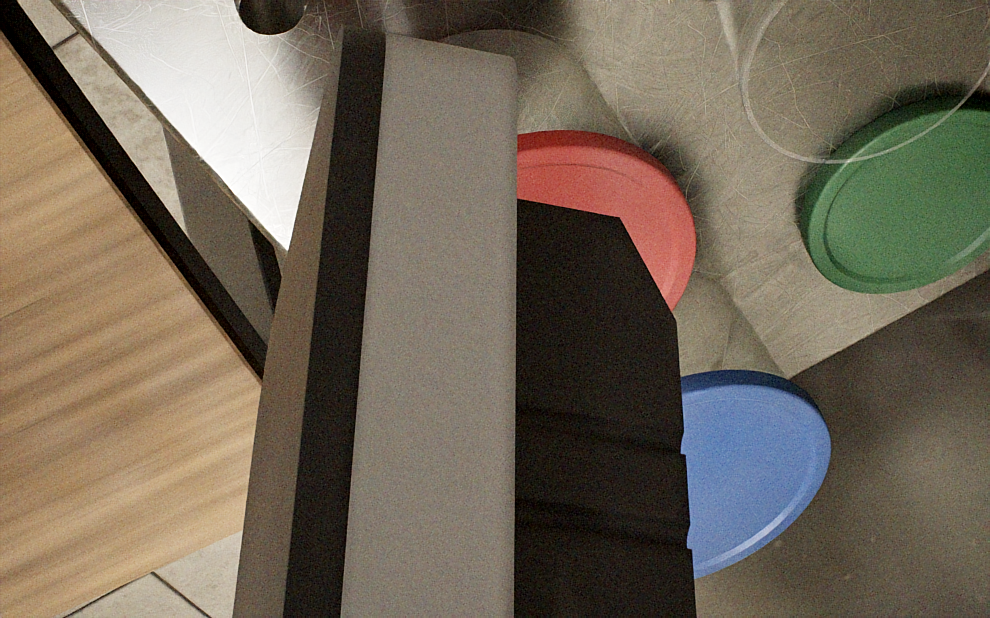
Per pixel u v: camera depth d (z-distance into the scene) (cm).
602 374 7.1
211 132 69.8
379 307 6.5
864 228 81.5
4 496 90.7
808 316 85.7
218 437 91.8
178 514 94.9
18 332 83.8
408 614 5.7
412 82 7.3
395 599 5.7
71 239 80.9
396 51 7.4
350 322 6.4
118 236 81.5
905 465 88.8
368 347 6.3
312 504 5.9
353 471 6.0
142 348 86.4
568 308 7.3
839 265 82.7
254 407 91.0
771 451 78.7
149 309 84.9
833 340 87.3
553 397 6.9
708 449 77.5
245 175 71.6
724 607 89.0
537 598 6.3
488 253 6.8
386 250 6.7
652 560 6.5
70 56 172.4
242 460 93.4
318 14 67.4
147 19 65.6
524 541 6.5
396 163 7.0
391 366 6.3
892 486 88.5
